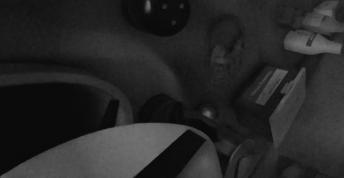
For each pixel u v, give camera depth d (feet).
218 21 1.141
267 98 1.402
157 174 0.195
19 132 0.522
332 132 1.842
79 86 0.453
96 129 0.497
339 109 2.091
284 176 1.177
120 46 0.692
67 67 0.403
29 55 0.522
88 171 0.194
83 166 0.197
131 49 0.730
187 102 1.055
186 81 1.024
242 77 1.525
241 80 1.520
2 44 0.492
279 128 1.366
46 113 0.545
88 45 0.609
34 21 0.516
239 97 1.447
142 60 0.780
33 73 0.334
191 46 1.013
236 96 1.459
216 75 1.230
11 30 0.496
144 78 0.801
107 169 0.198
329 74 2.635
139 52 0.762
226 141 0.644
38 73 0.338
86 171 0.194
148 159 0.219
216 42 1.185
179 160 0.226
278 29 1.937
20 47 0.510
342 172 1.496
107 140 0.221
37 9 0.516
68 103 0.535
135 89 0.773
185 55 0.988
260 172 1.533
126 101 0.468
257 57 1.676
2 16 0.485
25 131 0.523
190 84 1.054
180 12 0.688
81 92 0.494
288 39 2.068
